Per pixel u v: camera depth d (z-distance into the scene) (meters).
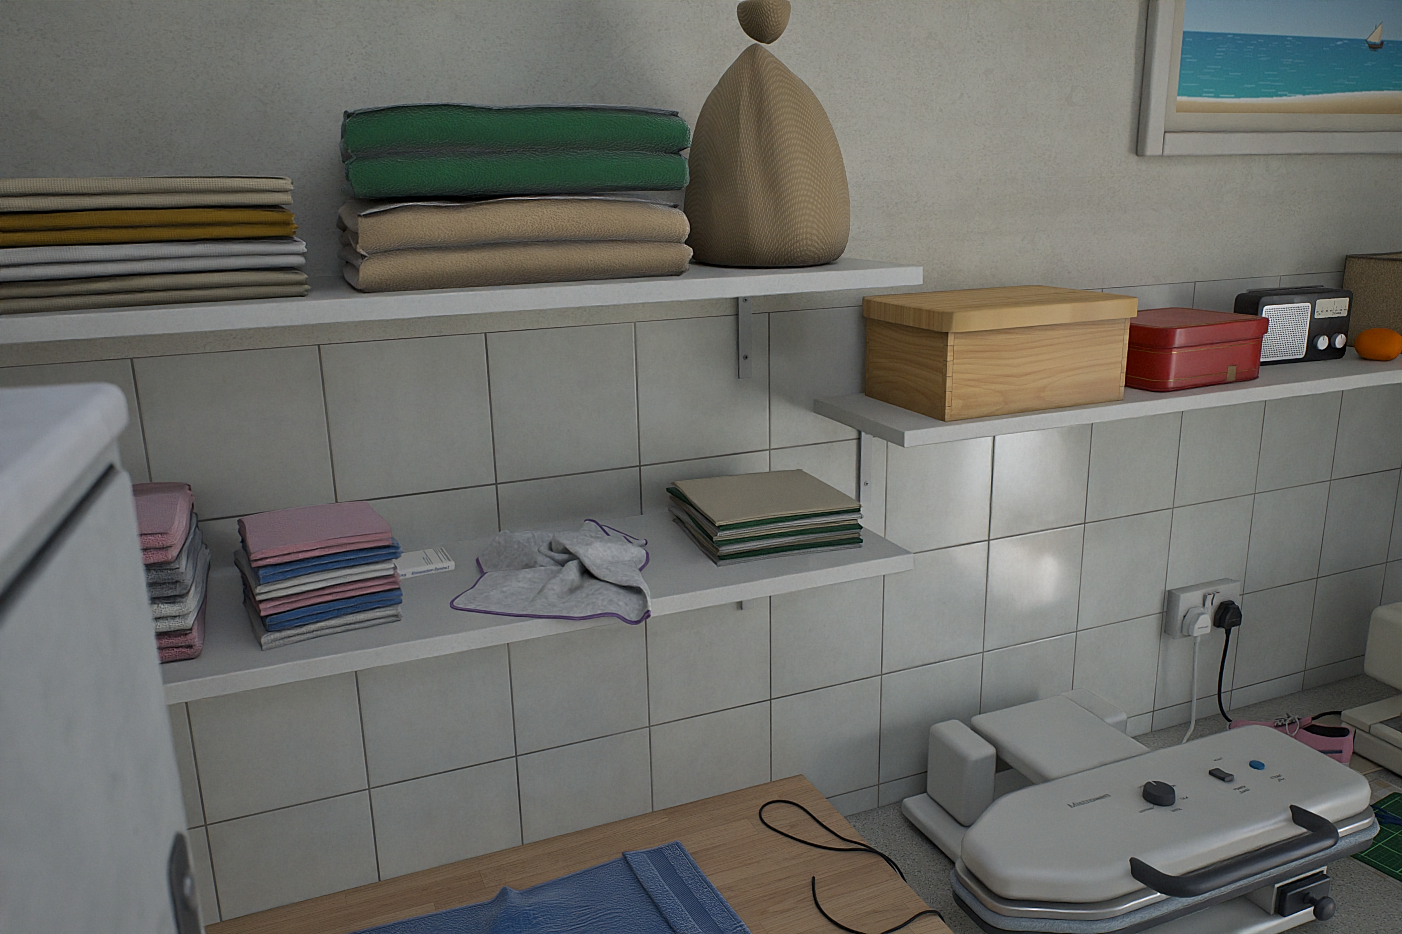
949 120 1.529
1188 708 2.023
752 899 1.396
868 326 1.521
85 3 1.100
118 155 1.142
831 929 1.337
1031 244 1.634
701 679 1.582
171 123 1.154
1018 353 1.396
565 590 1.186
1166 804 1.430
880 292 1.549
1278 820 1.410
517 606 1.158
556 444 1.409
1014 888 1.310
